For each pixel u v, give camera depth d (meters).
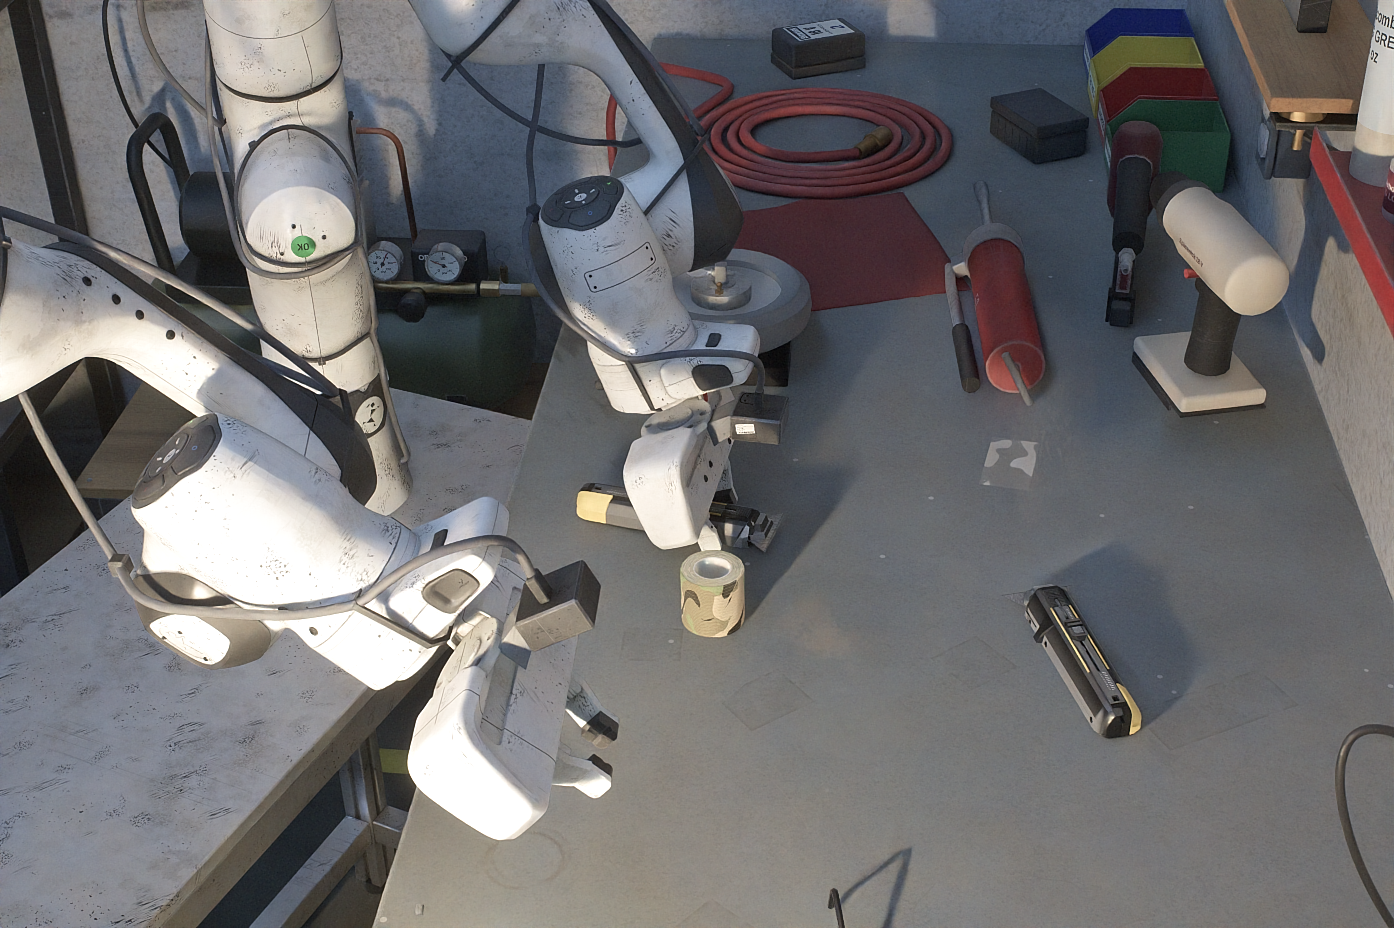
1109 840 1.275
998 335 1.770
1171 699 1.399
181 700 1.586
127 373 3.072
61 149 2.808
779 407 1.514
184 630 1.077
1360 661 1.433
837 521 1.607
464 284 2.543
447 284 2.543
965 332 1.851
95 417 3.127
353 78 2.749
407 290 2.551
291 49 1.555
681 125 1.514
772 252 2.044
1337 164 1.335
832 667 1.439
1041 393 1.782
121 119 2.820
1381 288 1.159
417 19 2.690
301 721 1.561
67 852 1.434
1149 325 1.893
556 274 1.458
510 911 1.230
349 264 1.635
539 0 1.446
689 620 1.475
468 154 2.800
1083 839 1.277
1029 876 1.248
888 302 1.944
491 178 2.818
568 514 1.623
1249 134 2.128
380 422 1.782
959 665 1.439
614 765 1.349
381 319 2.624
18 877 1.412
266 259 1.576
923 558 1.559
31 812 1.472
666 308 1.467
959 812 1.302
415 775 1.033
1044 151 2.226
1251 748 1.351
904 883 1.245
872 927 1.213
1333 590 1.510
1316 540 1.570
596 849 1.278
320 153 1.615
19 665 1.630
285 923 2.245
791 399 1.781
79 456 3.175
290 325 1.688
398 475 1.829
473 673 1.049
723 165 2.222
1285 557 1.550
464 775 1.020
